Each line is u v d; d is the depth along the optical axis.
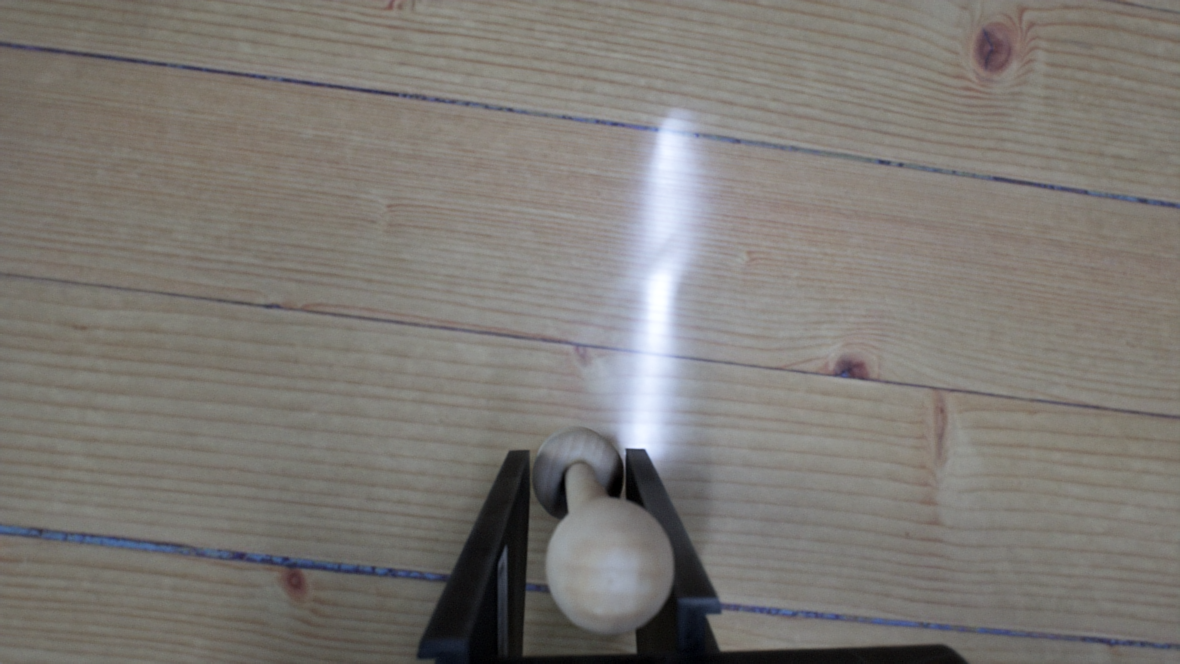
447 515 0.161
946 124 0.181
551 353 0.167
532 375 0.166
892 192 0.178
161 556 0.156
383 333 0.165
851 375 0.172
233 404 0.161
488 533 0.088
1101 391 0.176
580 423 0.166
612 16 0.178
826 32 0.182
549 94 0.175
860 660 0.065
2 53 0.167
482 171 0.171
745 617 0.163
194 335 0.162
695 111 0.177
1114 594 0.170
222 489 0.159
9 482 0.156
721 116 0.177
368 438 0.162
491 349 0.166
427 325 0.166
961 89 0.183
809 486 0.168
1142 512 0.173
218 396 0.161
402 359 0.165
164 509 0.157
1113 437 0.175
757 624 0.163
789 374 0.171
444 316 0.167
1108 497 0.173
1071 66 0.186
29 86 0.166
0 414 0.157
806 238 0.175
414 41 0.174
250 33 0.171
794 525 0.167
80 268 0.162
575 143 0.174
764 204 0.175
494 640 0.078
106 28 0.169
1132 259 0.181
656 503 0.100
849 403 0.171
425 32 0.174
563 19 0.177
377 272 0.167
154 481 0.158
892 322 0.174
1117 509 0.173
